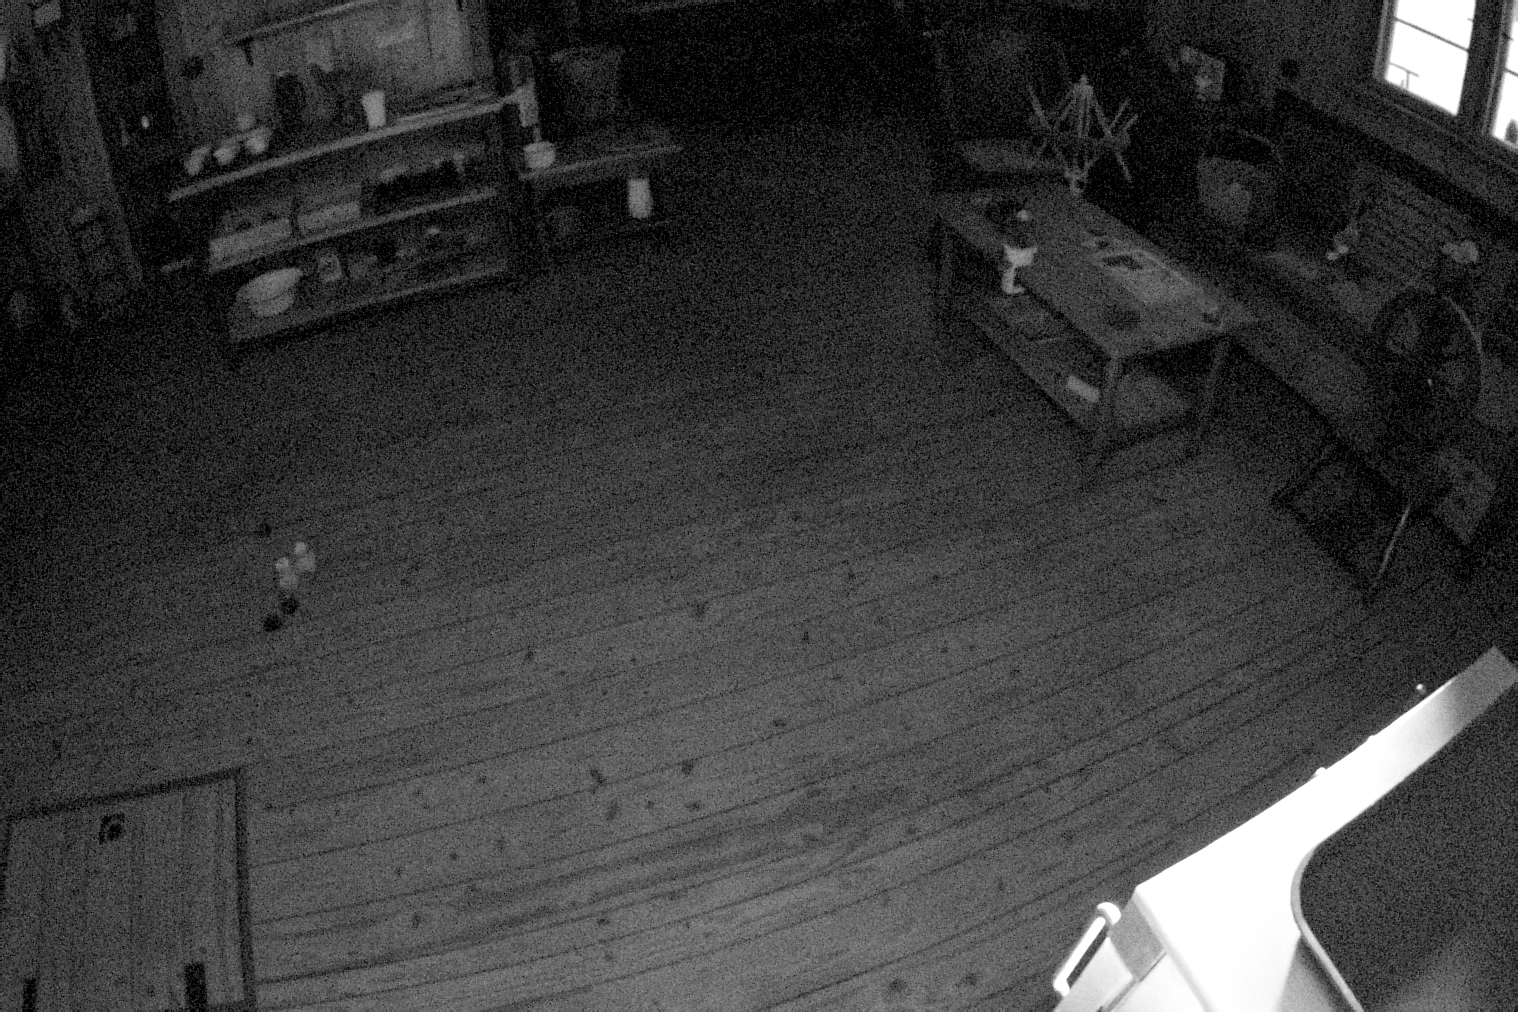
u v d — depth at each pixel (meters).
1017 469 2.570
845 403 2.832
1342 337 2.431
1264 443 2.646
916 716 1.938
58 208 3.466
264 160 2.760
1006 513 2.428
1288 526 2.347
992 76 3.342
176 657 2.059
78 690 1.947
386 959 1.490
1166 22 3.610
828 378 2.941
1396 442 2.133
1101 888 1.586
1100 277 2.408
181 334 3.456
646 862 1.682
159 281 3.955
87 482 2.658
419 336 3.260
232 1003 1.369
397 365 3.108
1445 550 2.230
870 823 1.740
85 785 1.721
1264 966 0.517
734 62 4.650
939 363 3.000
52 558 2.351
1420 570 2.176
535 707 1.975
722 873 1.663
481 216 3.645
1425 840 0.566
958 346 3.082
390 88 3.169
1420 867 0.548
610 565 2.317
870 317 3.239
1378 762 0.634
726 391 2.898
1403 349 1.990
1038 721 1.909
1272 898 0.558
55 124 3.212
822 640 2.113
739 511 2.463
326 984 1.433
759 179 4.314
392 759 1.856
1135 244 2.589
